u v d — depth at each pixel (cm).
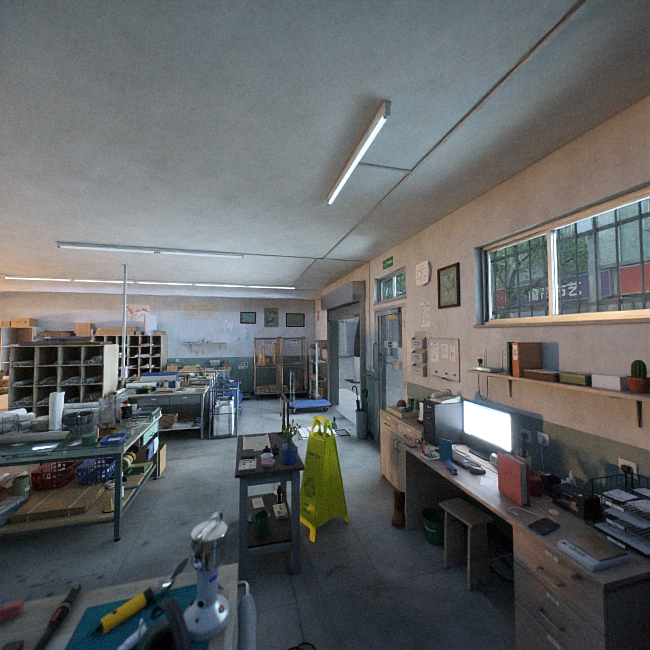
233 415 559.3
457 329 303.0
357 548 244.7
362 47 133.3
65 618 96.3
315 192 268.5
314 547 246.0
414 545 247.9
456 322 304.5
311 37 128.7
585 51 135.5
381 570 221.7
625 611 121.1
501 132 189.6
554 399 207.6
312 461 271.2
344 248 442.3
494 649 165.8
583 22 122.9
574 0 114.8
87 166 226.1
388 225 350.0
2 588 207.0
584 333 189.5
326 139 195.8
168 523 278.0
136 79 149.5
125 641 85.8
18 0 114.2
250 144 200.7
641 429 162.0
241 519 210.3
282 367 817.7
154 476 362.3
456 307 304.6
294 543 218.7
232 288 783.4
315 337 915.2
